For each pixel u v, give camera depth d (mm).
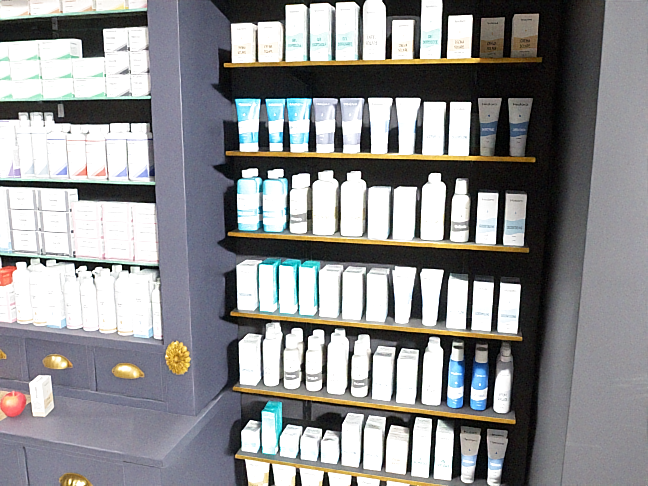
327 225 1748
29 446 1785
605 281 1175
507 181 1856
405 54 1646
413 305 1916
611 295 1177
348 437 1868
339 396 1835
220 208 1980
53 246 1948
